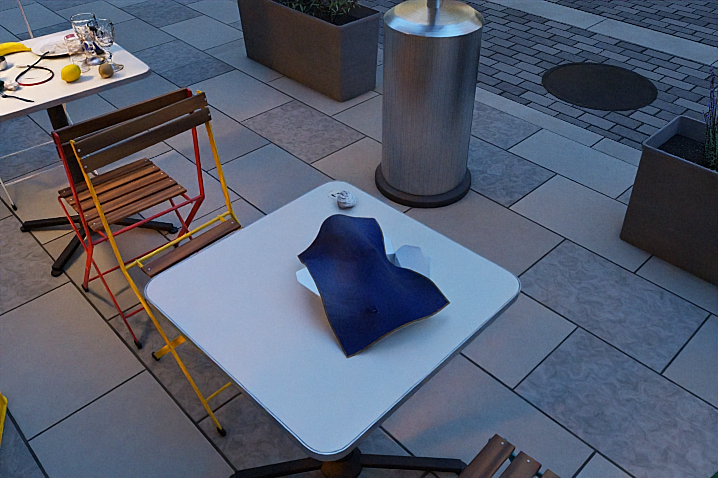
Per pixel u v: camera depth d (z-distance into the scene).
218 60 4.095
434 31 2.325
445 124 2.563
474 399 1.983
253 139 3.283
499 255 2.533
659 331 2.203
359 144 3.234
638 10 4.781
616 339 2.175
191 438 1.880
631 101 3.584
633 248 2.561
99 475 1.787
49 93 2.063
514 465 1.300
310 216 1.520
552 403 1.968
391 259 1.363
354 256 1.257
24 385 2.040
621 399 1.978
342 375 1.140
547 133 3.308
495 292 1.307
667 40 4.316
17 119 3.478
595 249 2.558
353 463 1.731
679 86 3.740
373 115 3.481
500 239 2.613
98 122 1.680
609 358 2.109
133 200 2.051
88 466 1.810
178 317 1.258
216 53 4.188
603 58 4.074
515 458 1.313
